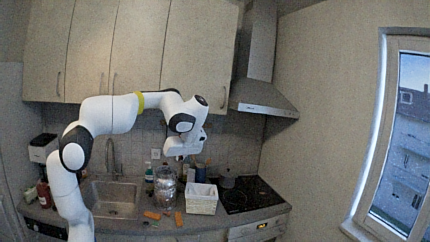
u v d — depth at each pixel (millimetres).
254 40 1275
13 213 388
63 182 333
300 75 1319
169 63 996
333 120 1009
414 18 390
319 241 995
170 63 998
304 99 1276
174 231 922
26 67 552
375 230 656
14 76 461
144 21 876
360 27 763
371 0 642
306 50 1245
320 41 1100
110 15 779
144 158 1354
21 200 502
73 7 648
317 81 1148
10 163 442
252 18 1260
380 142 720
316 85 1158
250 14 1292
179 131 622
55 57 667
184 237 1005
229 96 1254
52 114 934
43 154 715
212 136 1561
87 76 799
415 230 395
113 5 770
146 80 962
